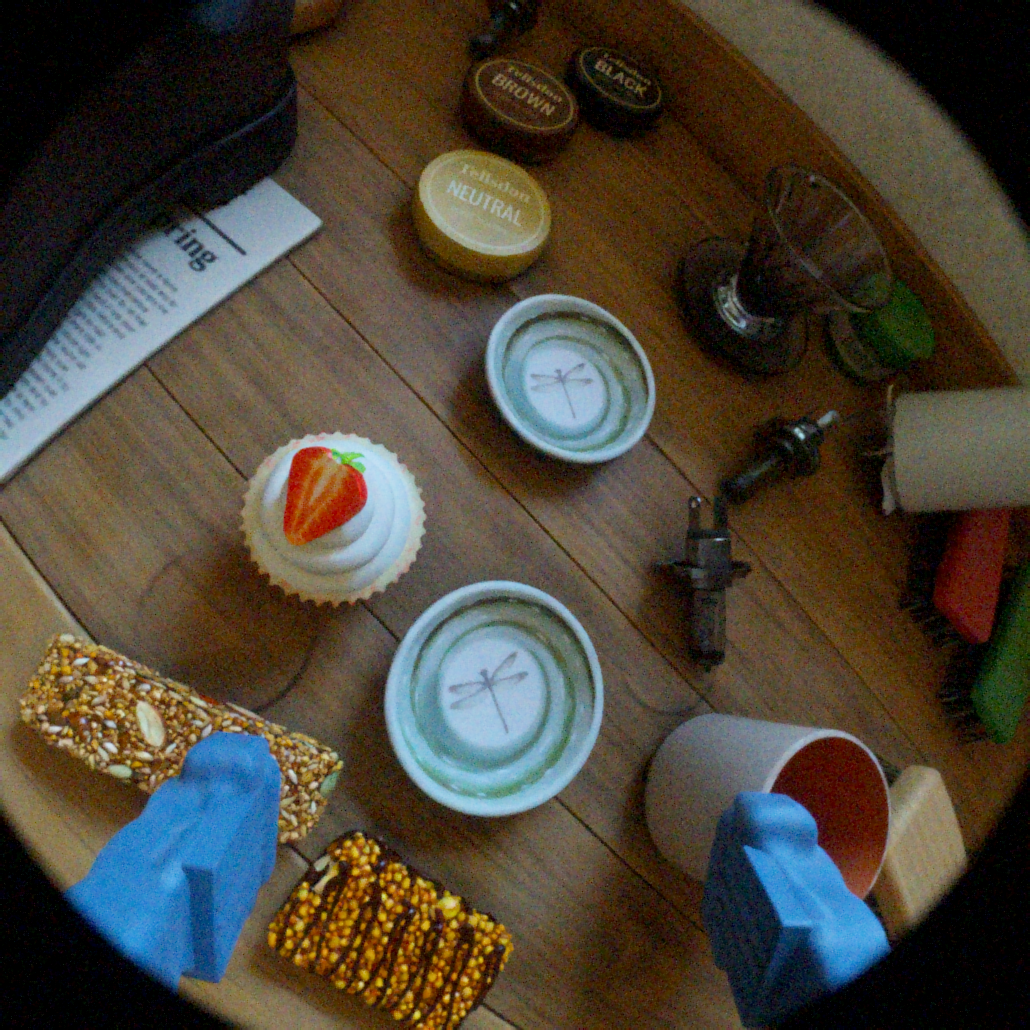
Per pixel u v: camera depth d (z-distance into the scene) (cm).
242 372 23.6
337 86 29.6
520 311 26.4
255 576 21.6
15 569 18.6
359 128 29.2
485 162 28.1
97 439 20.9
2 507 19.0
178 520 21.2
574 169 33.8
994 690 28.9
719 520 25.2
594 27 37.6
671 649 26.8
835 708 29.2
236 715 18.6
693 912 23.5
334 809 20.3
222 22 16.2
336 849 18.8
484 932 19.3
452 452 25.8
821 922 7.2
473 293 28.6
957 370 36.6
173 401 22.3
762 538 30.5
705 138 38.6
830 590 31.3
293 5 19.1
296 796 18.1
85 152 16.8
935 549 33.4
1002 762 33.5
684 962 22.7
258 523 18.2
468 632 22.9
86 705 16.7
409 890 19.0
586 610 25.9
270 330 24.5
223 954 7.4
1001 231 29.2
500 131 29.9
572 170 33.7
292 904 17.4
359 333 26.0
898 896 22.2
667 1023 21.6
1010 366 34.2
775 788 25.1
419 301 27.4
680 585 28.0
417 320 27.1
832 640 30.4
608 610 26.2
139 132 18.1
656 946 22.6
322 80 29.4
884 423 37.3
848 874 19.0
